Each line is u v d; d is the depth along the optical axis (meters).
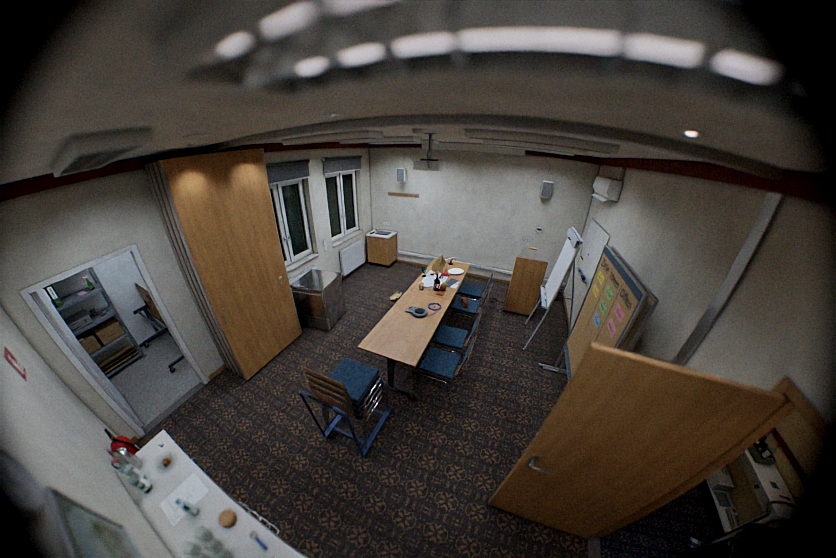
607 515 1.383
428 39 0.255
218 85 0.343
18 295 1.176
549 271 5.135
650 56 0.242
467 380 3.325
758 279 0.847
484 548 1.689
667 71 0.241
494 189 4.824
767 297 0.784
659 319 1.704
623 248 2.619
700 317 1.245
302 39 0.291
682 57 0.201
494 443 2.539
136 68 0.305
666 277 1.700
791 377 0.601
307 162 3.923
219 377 3.196
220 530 1.111
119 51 0.236
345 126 1.519
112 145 0.691
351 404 1.974
